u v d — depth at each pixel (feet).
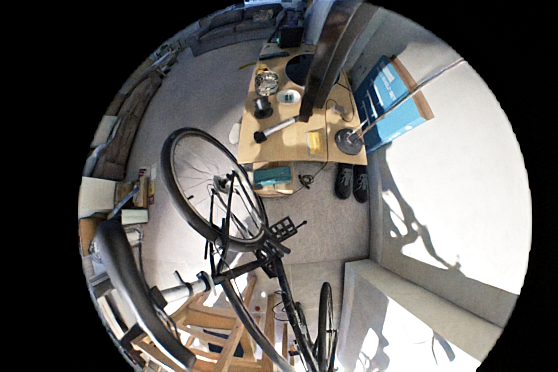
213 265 1.077
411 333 1.142
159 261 2.651
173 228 2.735
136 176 2.255
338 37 0.309
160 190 2.576
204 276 0.835
